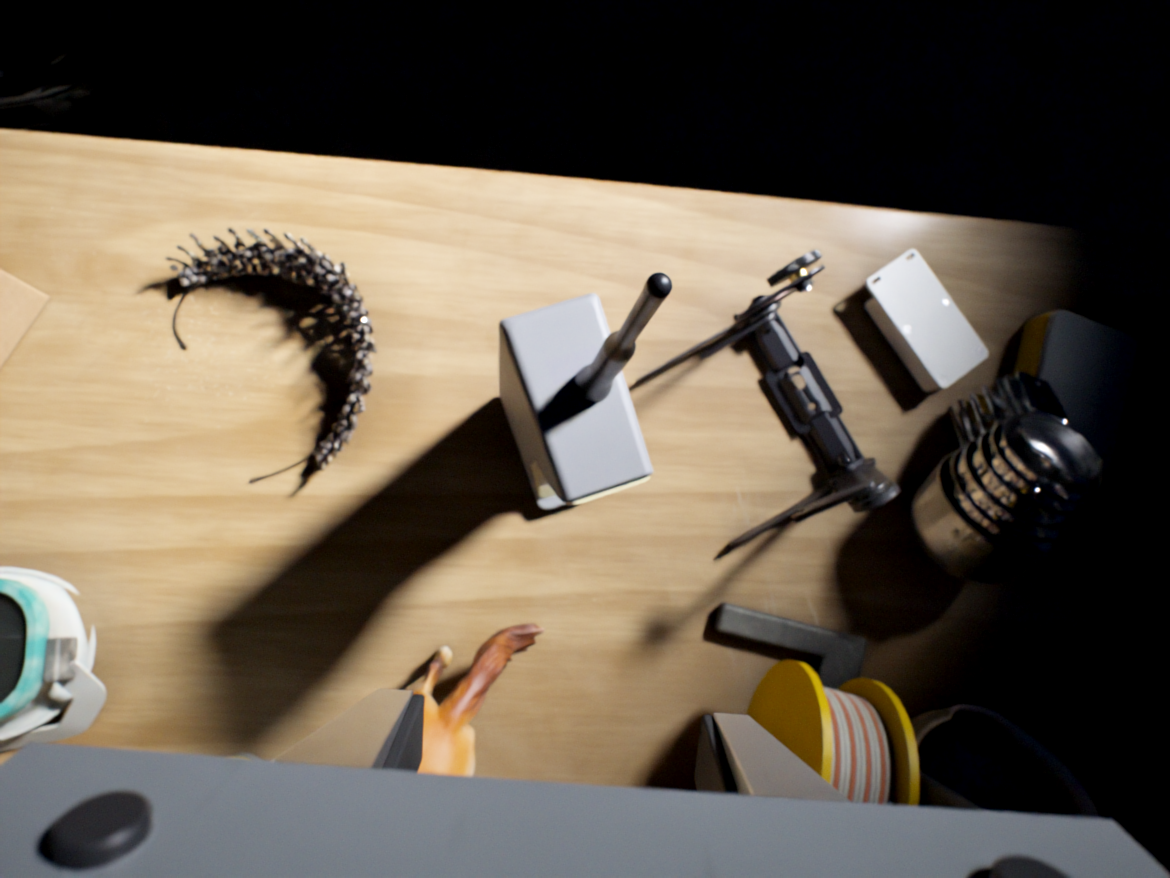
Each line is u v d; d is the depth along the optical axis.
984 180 1.371
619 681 0.475
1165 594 0.490
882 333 0.520
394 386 0.480
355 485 0.471
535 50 1.305
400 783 0.058
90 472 0.454
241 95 1.240
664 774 0.471
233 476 0.463
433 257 0.492
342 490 0.470
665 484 0.492
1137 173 1.408
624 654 0.477
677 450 0.495
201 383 0.467
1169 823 0.489
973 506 0.431
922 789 0.360
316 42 1.264
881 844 0.056
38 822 0.051
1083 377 0.497
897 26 1.388
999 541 0.430
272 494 0.465
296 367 0.475
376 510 0.470
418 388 0.482
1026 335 0.523
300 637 0.457
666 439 0.495
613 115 1.307
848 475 0.474
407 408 0.480
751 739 0.109
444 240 0.494
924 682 0.496
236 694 0.449
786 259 0.519
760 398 0.505
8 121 1.185
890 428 0.513
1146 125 1.422
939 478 0.456
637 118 1.311
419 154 1.262
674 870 0.051
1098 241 0.547
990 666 0.502
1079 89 1.415
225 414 0.467
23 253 0.464
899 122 1.366
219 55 1.244
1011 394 0.458
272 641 0.455
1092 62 1.425
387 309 0.485
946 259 0.532
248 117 1.237
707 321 0.507
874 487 0.383
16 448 0.451
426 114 1.271
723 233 0.516
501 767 0.461
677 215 0.514
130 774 0.057
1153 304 0.546
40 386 0.457
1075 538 0.519
